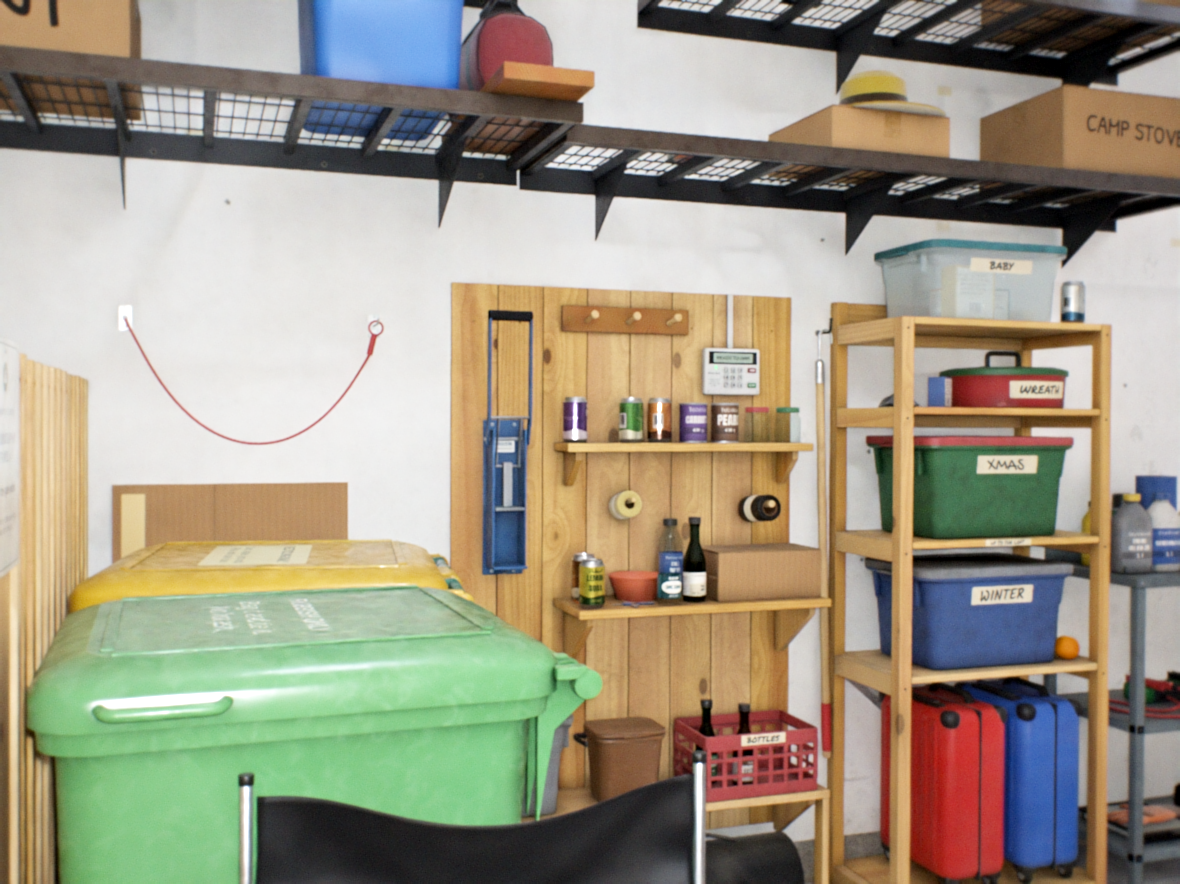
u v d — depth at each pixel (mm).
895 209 3464
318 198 2932
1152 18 3204
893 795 3094
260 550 2440
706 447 3122
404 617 1673
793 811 3233
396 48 2450
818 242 3390
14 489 1594
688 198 3250
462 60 2782
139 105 2663
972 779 3163
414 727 1442
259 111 2883
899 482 3069
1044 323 3204
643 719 3133
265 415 2898
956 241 3134
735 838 3199
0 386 1478
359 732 1419
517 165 3020
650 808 1413
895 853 3085
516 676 1478
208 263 2850
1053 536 3265
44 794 1993
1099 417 3274
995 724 3187
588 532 3156
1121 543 3373
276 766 1404
